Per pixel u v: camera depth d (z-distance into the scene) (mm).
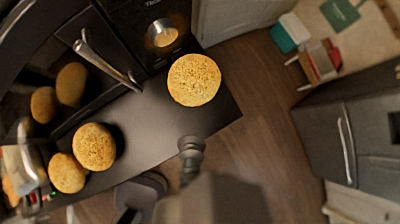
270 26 1440
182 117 322
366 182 462
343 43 809
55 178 193
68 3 66
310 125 1013
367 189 444
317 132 951
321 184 1241
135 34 163
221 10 850
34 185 164
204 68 246
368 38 519
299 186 1223
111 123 308
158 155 308
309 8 955
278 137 1274
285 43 1280
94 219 1018
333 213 958
